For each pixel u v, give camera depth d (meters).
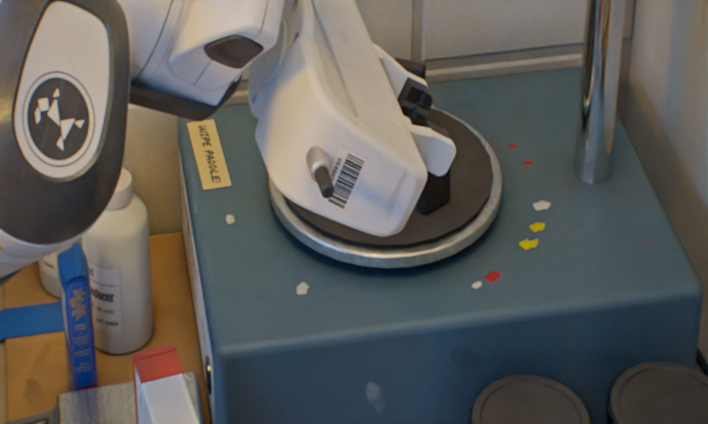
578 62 1.672
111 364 1.523
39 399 1.490
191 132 1.555
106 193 0.878
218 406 1.368
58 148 0.855
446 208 1.435
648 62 1.633
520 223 1.462
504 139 1.551
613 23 1.436
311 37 0.961
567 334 1.397
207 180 1.502
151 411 1.061
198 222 1.463
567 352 1.405
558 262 1.424
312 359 1.360
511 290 1.397
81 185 0.861
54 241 0.869
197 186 1.497
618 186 1.501
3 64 0.848
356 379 1.377
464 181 1.463
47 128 0.852
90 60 0.866
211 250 1.432
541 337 1.393
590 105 1.472
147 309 1.528
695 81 1.517
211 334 1.368
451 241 1.409
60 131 0.855
